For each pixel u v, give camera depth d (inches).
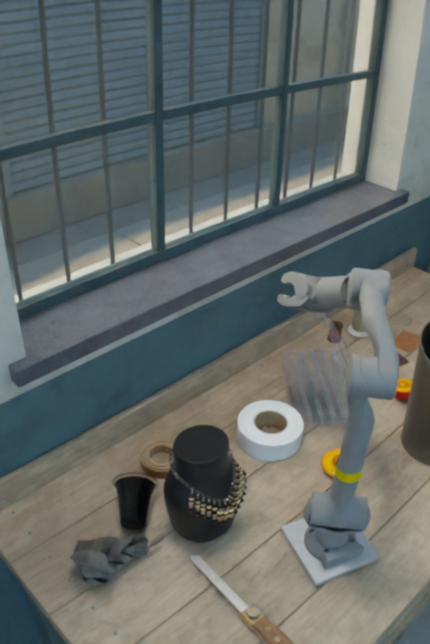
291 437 54.53
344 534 44.26
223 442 44.62
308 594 43.49
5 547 46.12
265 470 53.95
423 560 45.85
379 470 53.99
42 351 45.86
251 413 57.04
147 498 48.35
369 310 38.01
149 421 58.12
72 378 49.76
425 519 49.28
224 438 44.96
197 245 60.56
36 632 62.23
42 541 46.84
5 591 55.48
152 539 47.49
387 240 78.69
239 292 60.75
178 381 59.46
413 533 48.10
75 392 50.72
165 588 43.78
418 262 89.12
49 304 50.78
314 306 49.91
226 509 44.73
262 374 65.26
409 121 69.66
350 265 74.45
